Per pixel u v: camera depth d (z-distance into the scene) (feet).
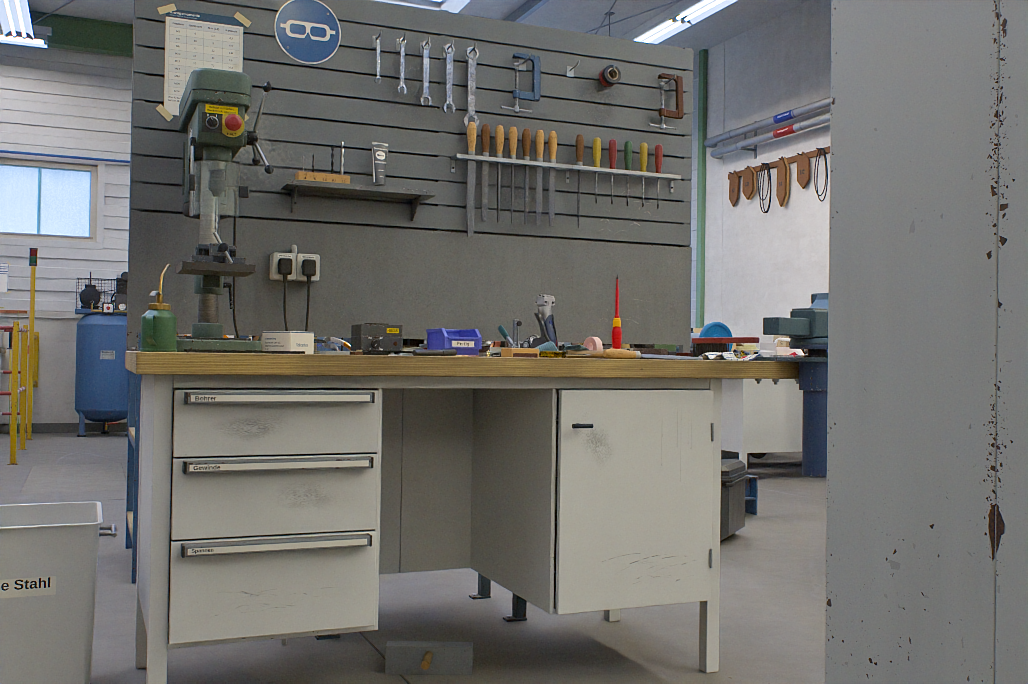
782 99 32.226
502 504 9.505
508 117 10.651
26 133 33.663
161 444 7.318
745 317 33.792
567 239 11.004
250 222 9.608
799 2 31.309
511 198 10.525
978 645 2.665
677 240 11.438
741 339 9.916
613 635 10.275
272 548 7.435
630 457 8.731
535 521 8.800
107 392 32.372
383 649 9.664
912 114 2.921
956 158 2.768
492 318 10.555
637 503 8.753
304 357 7.538
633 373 8.620
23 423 28.122
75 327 34.131
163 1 9.327
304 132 9.817
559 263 10.861
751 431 23.426
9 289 33.390
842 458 3.160
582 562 8.541
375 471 7.856
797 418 23.937
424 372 7.899
